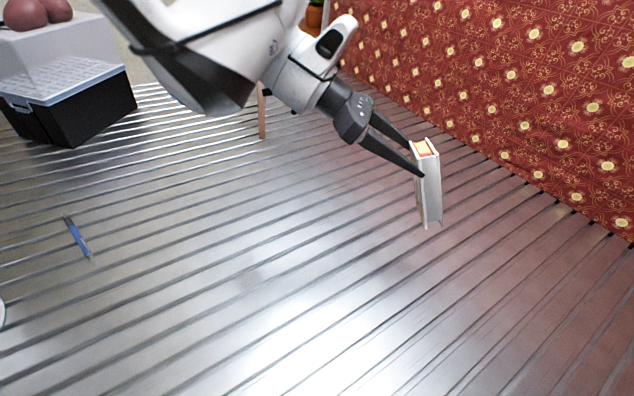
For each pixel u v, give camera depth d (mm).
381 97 1065
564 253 587
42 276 455
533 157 729
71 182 608
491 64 742
